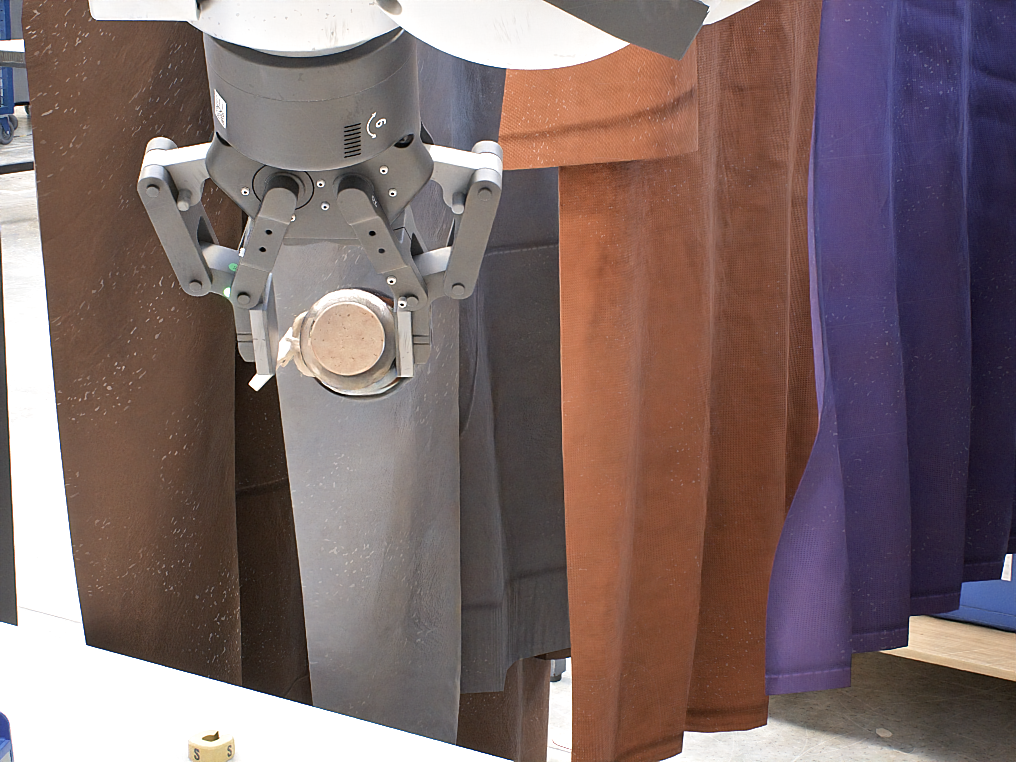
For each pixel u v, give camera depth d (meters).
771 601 1.130
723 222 1.324
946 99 1.186
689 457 1.300
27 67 1.250
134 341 1.310
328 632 1.281
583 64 1.138
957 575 1.277
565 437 1.211
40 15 1.244
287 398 1.245
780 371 1.371
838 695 3.724
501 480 1.435
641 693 1.311
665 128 1.178
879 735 3.545
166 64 1.279
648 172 1.233
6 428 3.184
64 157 1.259
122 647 1.354
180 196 0.809
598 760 1.274
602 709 1.267
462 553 1.383
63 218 1.268
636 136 1.163
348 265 1.225
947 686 3.771
